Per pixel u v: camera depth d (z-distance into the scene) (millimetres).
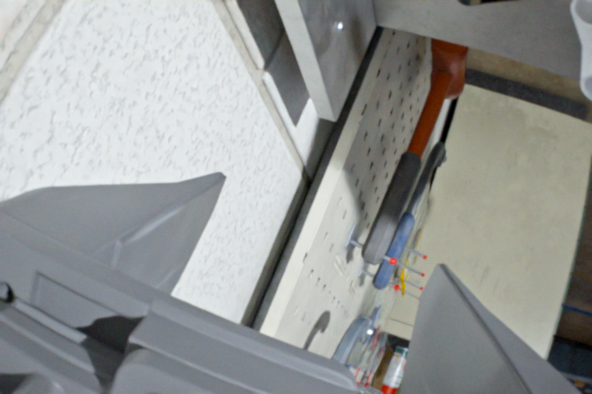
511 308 1533
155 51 263
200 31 296
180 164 323
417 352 130
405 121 771
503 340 99
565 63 390
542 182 1652
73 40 205
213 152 358
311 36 328
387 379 1918
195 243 133
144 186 103
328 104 409
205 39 304
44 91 199
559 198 1619
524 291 1542
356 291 809
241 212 432
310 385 61
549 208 1615
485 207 1667
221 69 333
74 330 60
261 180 451
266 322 468
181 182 116
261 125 417
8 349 51
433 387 113
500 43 411
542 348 1462
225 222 409
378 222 619
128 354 55
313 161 567
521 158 1697
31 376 50
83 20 206
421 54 745
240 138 390
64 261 61
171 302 64
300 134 505
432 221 1689
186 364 55
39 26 187
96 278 61
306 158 542
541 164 1674
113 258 75
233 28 337
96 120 238
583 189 1608
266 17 366
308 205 565
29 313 59
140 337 56
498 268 1587
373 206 725
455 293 123
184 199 107
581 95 1687
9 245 60
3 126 182
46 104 203
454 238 1653
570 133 1688
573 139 1677
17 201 70
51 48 194
